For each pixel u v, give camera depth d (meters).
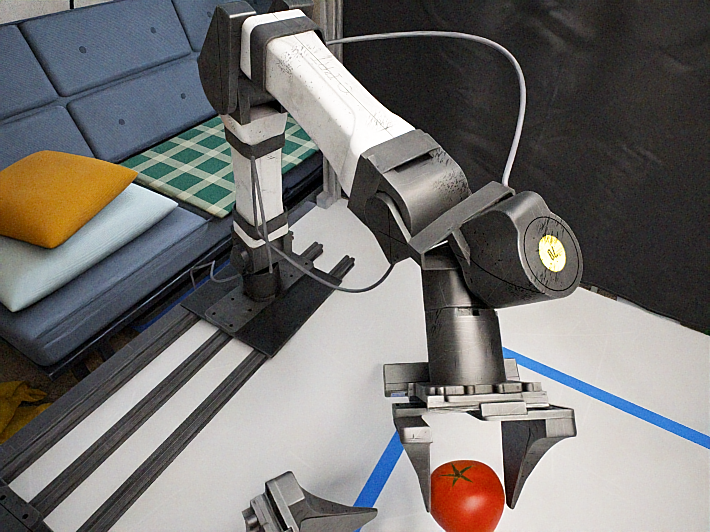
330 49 0.788
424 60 0.750
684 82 0.585
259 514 0.260
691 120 0.605
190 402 0.630
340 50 0.802
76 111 1.566
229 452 0.578
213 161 1.712
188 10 1.875
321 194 0.984
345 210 0.987
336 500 0.538
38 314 1.135
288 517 0.254
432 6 0.694
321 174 1.972
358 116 0.352
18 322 1.114
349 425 0.610
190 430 0.578
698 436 0.611
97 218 1.259
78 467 0.543
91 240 1.225
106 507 0.508
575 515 0.532
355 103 0.360
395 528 0.517
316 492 0.544
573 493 0.551
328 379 0.664
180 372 0.647
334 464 0.570
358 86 0.376
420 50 0.746
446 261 0.331
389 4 0.734
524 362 0.695
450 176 0.343
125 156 1.725
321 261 0.859
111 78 1.654
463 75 0.723
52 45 1.488
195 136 1.862
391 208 0.325
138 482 0.528
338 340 0.718
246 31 0.387
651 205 0.693
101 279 1.234
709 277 0.701
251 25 0.384
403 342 0.719
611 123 0.648
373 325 0.743
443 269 0.315
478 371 0.315
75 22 1.537
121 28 1.662
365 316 0.758
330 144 0.374
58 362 1.182
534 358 0.702
